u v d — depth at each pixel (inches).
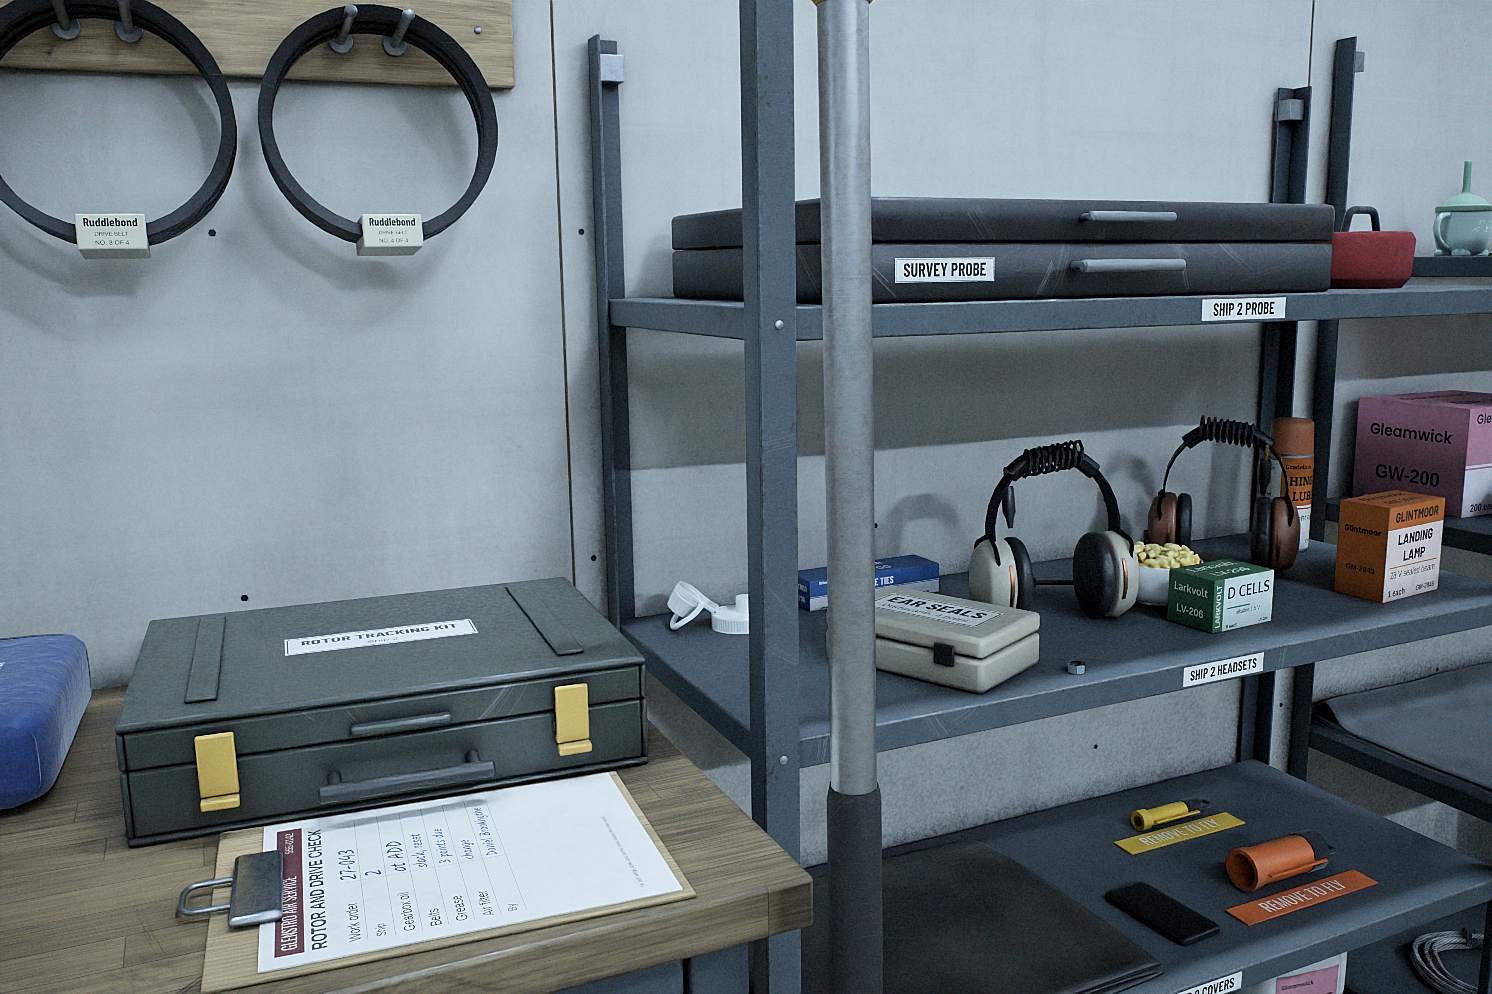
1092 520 72.56
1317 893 63.22
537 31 54.57
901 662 50.89
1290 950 58.20
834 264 28.48
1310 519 79.72
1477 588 63.39
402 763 39.13
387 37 51.25
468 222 54.60
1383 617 58.50
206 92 49.38
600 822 37.52
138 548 50.94
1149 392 72.90
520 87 54.64
